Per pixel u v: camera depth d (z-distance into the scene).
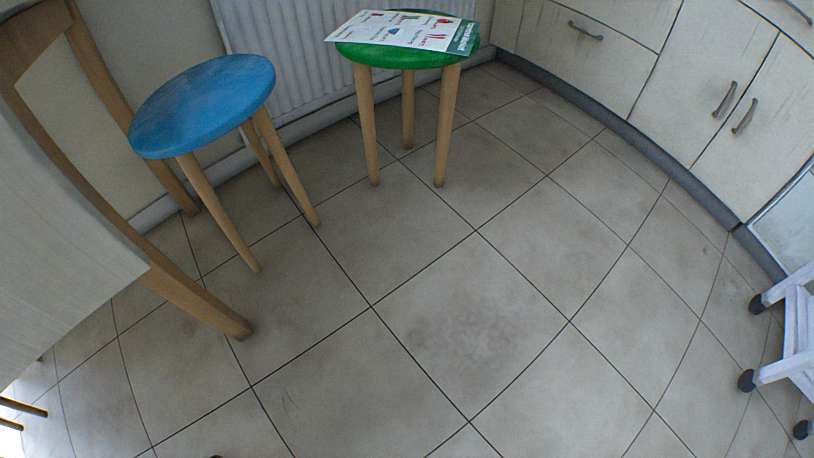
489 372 0.616
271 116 0.769
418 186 0.898
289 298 0.710
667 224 0.826
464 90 1.186
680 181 0.916
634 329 0.648
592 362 0.612
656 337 0.630
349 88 0.866
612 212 0.851
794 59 0.333
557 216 0.841
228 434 0.524
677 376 0.565
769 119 0.489
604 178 0.929
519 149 0.992
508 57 1.291
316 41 0.694
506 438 0.535
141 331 0.636
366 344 0.653
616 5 0.726
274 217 0.840
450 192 0.886
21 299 0.162
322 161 0.958
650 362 0.596
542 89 1.219
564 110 1.136
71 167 0.220
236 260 0.764
